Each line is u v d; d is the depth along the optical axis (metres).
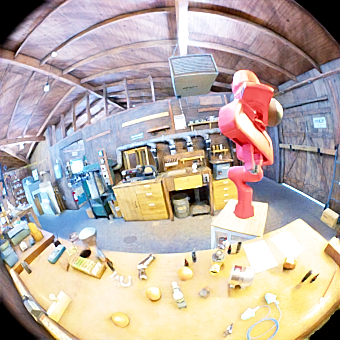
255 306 0.139
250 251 0.354
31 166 3.047
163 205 2.103
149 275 0.351
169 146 2.256
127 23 0.661
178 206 2.103
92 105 3.268
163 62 1.740
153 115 2.306
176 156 2.331
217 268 0.302
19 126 1.360
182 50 1.103
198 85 1.238
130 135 2.460
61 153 2.763
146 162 2.576
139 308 0.209
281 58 0.762
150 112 2.312
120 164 2.433
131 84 2.730
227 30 0.706
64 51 0.745
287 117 1.706
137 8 0.423
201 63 0.929
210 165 2.393
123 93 3.130
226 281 0.268
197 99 2.170
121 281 0.313
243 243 0.409
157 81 2.424
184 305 0.204
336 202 0.627
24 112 1.225
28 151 2.536
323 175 0.991
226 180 1.996
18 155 2.026
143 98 3.736
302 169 1.586
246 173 0.688
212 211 2.016
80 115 3.377
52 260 0.318
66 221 2.412
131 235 1.847
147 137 2.446
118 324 0.124
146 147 2.479
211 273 0.305
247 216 0.745
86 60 1.200
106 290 0.265
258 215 0.732
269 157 0.228
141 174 2.360
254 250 0.350
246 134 0.177
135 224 2.177
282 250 0.280
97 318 0.137
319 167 1.083
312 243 0.207
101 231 1.999
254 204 0.883
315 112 0.894
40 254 0.345
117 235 1.865
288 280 0.155
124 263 0.414
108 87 2.510
